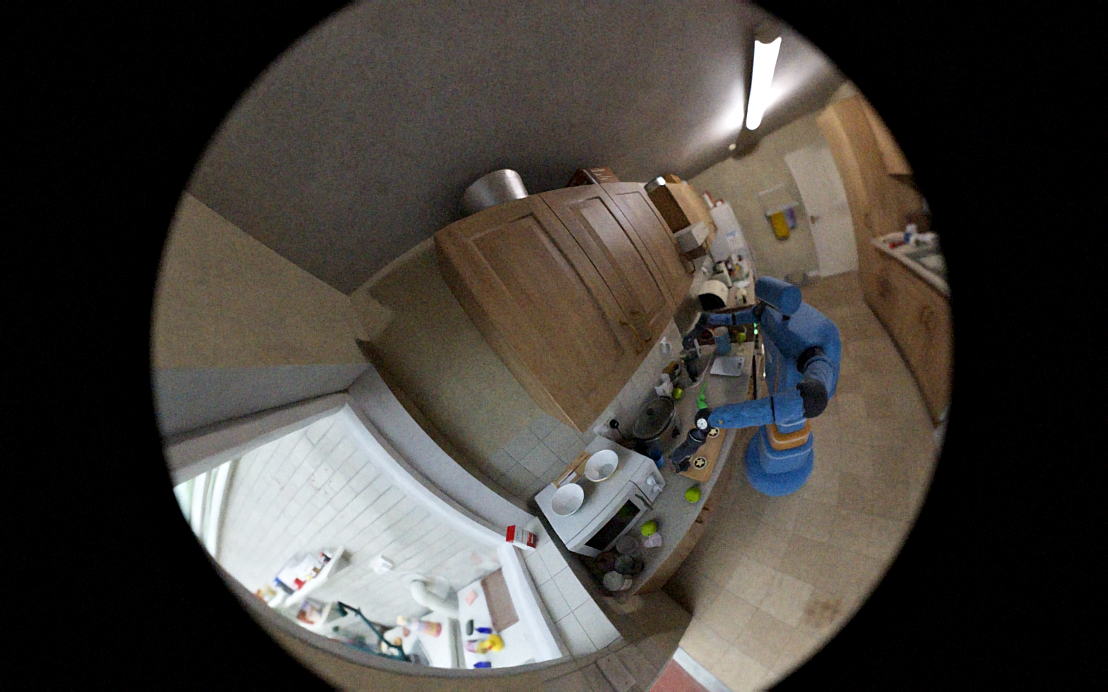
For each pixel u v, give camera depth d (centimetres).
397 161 23.1
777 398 22.5
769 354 53.0
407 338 61.1
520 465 77.3
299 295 19.6
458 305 70.4
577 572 38.7
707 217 147.8
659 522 49.4
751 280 124.9
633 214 73.8
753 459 74.1
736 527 54.9
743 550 39.4
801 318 32.7
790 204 90.6
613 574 34.2
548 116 33.3
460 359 70.1
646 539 45.9
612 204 67.1
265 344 8.6
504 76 14.8
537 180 72.2
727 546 48.9
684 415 88.3
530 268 49.9
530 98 24.0
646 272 71.9
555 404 53.2
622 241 66.9
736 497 71.7
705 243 121.3
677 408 96.1
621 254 65.7
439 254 46.3
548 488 73.7
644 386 112.5
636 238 71.2
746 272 132.3
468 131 27.6
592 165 78.1
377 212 32.4
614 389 59.9
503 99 21.7
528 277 49.5
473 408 71.1
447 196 49.1
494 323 45.7
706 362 105.8
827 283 85.9
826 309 79.9
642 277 70.0
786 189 84.4
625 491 52.5
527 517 65.5
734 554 41.4
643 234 74.2
